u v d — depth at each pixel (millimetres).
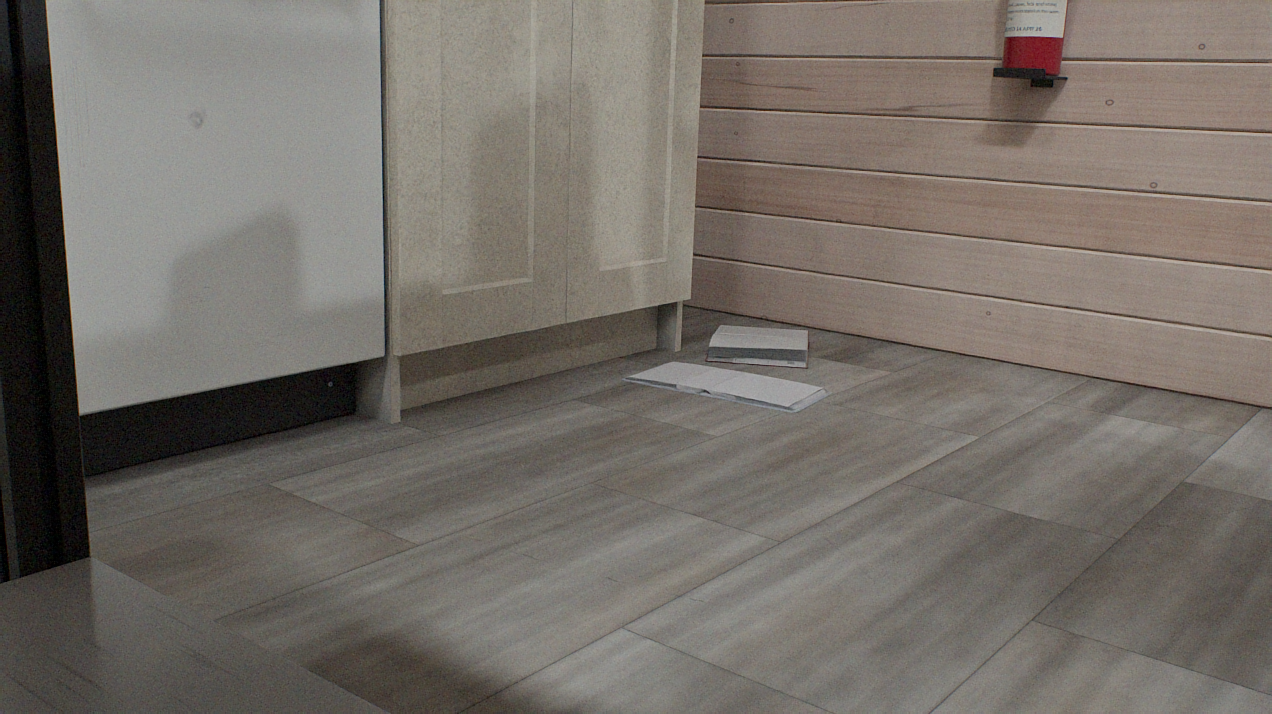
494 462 1630
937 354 2434
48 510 686
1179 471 1702
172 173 1443
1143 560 1360
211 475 1535
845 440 1796
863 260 2542
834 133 2538
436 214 1768
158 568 1240
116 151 1382
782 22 2575
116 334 1422
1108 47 2150
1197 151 2083
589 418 1866
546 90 1910
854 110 2498
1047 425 1922
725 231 2763
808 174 2595
